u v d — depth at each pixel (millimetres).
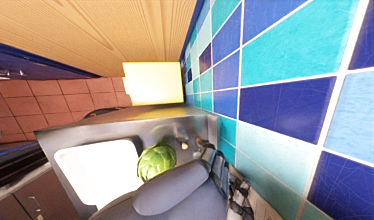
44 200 871
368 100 65
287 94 109
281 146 122
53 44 394
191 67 464
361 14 64
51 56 490
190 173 66
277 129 124
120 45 433
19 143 899
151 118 291
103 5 248
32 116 975
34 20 278
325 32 78
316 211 99
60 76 771
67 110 1014
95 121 301
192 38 392
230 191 207
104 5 248
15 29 306
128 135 283
